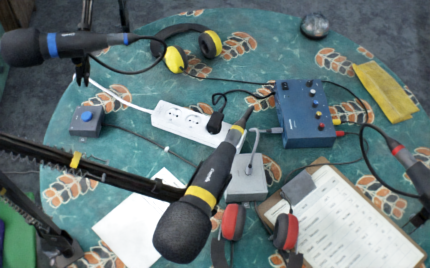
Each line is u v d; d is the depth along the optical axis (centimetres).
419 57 230.5
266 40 124.6
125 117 106.6
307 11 247.1
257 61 119.6
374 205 95.3
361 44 233.7
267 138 105.1
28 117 195.1
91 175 52.9
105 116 106.4
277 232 88.9
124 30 118.4
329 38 126.6
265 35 125.8
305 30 124.4
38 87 205.4
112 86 112.0
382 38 237.5
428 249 90.4
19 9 204.6
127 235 89.1
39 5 239.4
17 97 201.3
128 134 103.7
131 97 110.2
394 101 113.2
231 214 84.6
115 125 105.0
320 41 125.7
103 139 102.5
